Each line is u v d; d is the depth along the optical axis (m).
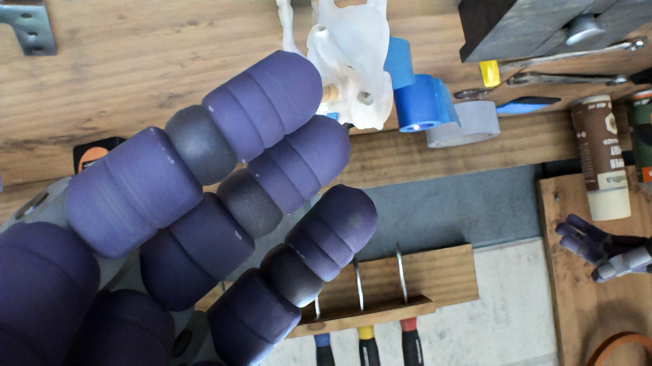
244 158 0.074
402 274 0.640
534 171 0.729
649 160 0.625
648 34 0.359
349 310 0.648
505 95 0.548
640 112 0.629
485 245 0.713
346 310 0.651
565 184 0.709
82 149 0.469
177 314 0.082
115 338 0.065
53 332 0.050
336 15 0.164
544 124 0.711
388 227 0.703
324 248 0.089
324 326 0.601
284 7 0.212
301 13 0.252
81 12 0.206
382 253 0.698
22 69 0.255
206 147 0.068
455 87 0.476
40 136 0.409
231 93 0.070
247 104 0.069
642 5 0.197
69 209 0.062
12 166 0.515
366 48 0.156
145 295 0.075
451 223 0.711
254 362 0.087
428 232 0.707
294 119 0.074
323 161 0.085
